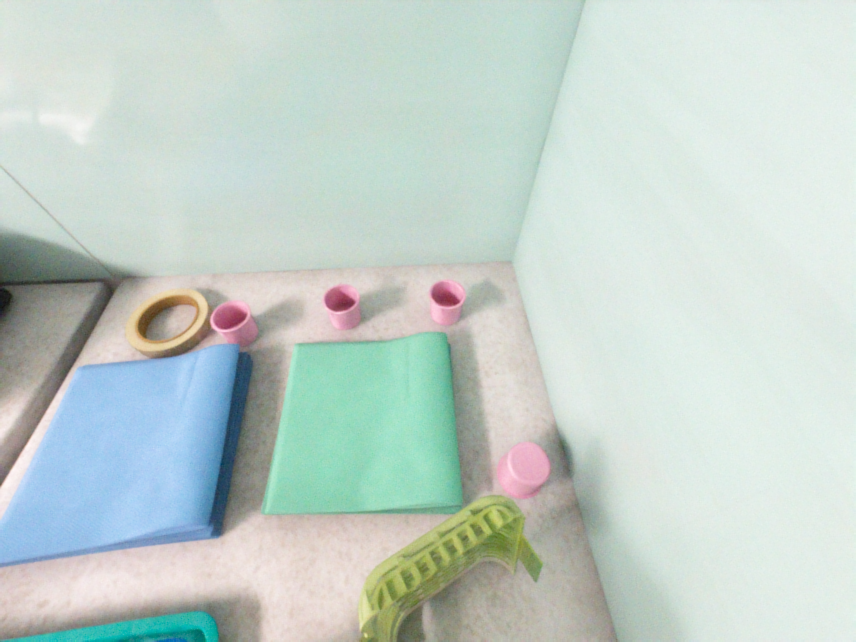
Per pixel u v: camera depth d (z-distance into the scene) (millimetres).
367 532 382
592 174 338
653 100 254
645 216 267
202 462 383
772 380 181
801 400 168
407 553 237
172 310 548
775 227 176
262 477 413
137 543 361
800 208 165
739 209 193
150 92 379
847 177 149
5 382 481
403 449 403
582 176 357
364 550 373
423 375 450
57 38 343
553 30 356
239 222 513
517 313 546
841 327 153
